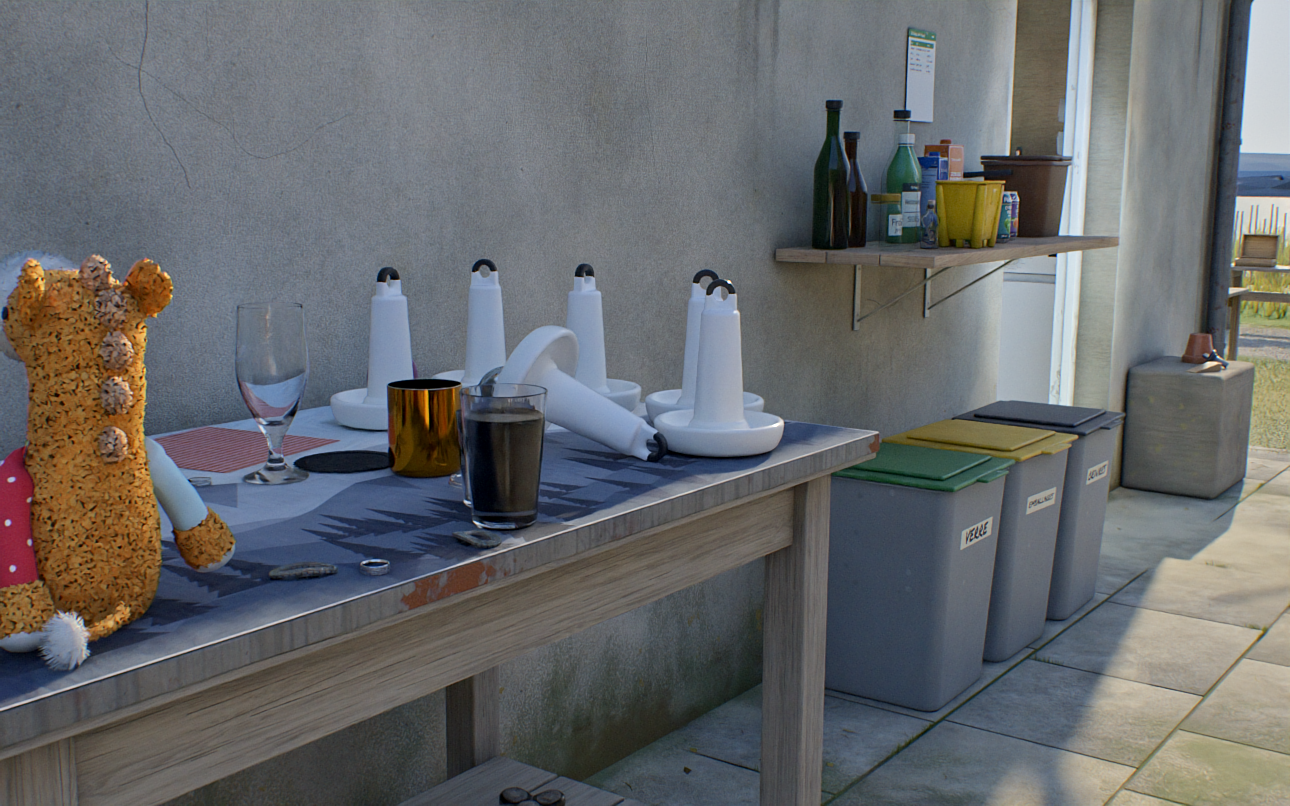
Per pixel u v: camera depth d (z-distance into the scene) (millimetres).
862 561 2955
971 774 2643
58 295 932
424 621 1225
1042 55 5859
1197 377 4833
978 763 2692
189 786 1040
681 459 1599
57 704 880
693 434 1586
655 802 2515
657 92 2560
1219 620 3565
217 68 1795
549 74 2314
